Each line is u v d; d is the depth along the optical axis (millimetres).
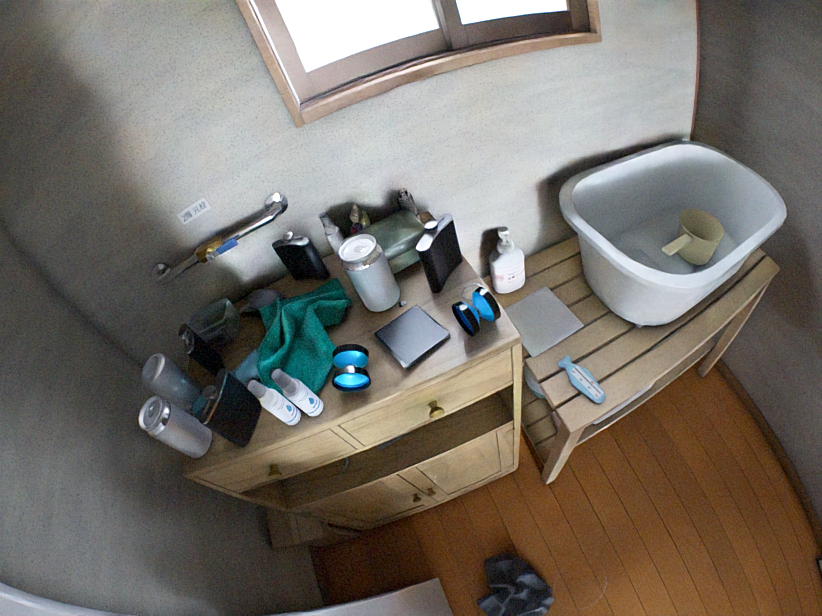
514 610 817
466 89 577
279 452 509
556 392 667
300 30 467
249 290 743
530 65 564
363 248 517
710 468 873
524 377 1179
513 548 984
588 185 730
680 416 1049
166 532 566
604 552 863
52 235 456
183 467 493
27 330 414
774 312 709
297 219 667
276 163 573
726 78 540
